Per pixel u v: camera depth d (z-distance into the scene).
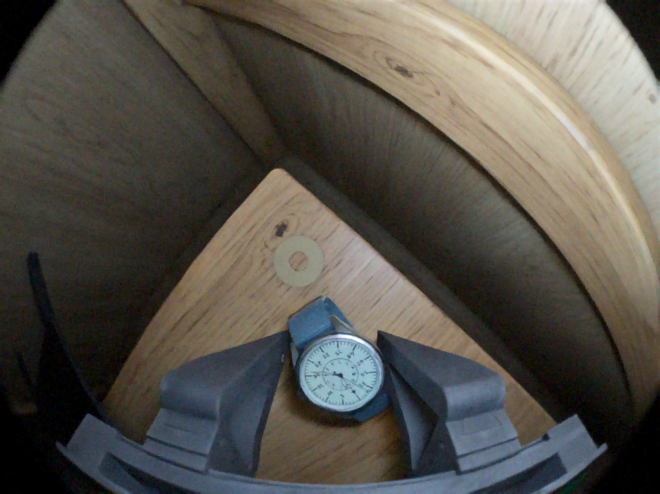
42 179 0.200
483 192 0.188
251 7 0.143
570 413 0.443
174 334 0.183
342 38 0.124
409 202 0.342
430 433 0.082
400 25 0.089
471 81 0.090
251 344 0.107
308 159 0.590
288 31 0.150
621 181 0.059
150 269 0.570
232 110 0.406
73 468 0.097
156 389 0.179
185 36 0.232
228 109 0.397
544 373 0.420
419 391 0.079
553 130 0.073
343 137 0.324
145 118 0.310
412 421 0.088
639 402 0.067
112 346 0.595
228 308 0.181
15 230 0.178
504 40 0.071
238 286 0.182
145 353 0.184
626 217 0.060
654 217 0.051
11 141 0.114
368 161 0.332
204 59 0.284
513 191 0.126
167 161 0.411
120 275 0.480
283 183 0.188
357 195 0.533
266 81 0.335
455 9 0.074
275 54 0.241
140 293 0.589
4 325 0.171
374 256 0.175
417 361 0.087
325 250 0.179
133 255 0.485
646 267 0.056
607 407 0.189
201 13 0.220
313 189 0.634
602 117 0.058
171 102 0.330
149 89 0.280
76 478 0.084
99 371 0.588
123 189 0.361
